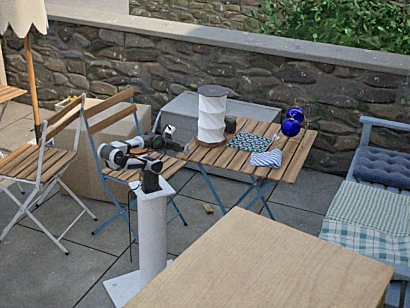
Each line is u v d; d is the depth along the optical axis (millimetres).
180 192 3579
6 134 4267
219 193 3588
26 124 4452
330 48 3685
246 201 3511
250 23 6944
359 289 1230
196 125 3655
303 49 3635
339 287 1233
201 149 2557
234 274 1259
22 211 2852
